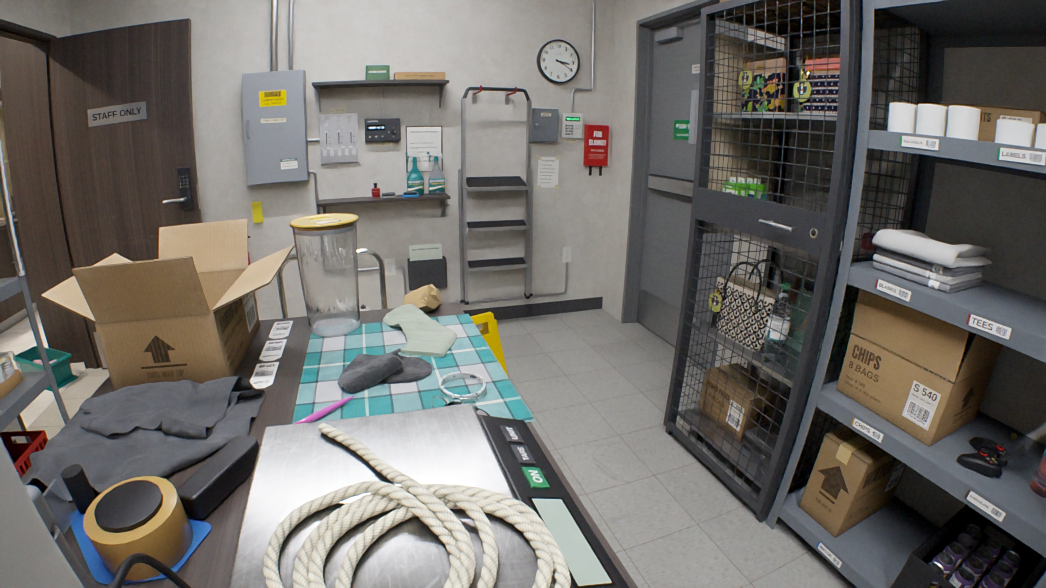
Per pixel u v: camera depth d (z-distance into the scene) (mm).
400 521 356
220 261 839
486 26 2746
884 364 1103
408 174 2888
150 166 2157
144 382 605
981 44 941
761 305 1577
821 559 1281
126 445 469
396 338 863
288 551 315
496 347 1843
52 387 1347
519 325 3300
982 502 753
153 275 548
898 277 1048
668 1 2399
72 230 2055
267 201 2647
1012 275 975
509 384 711
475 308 3310
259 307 2814
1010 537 905
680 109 2629
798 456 1345
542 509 407
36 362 2060
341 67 2554
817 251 1207
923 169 1215
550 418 2197
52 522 238
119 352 579
